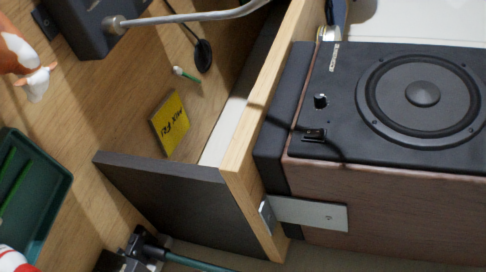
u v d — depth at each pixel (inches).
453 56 13.53
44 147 13.99
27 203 13.14
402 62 13.95
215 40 26.51
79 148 15.83
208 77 26.10
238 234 17.48
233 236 17.95
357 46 15.47
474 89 11.95
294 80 15.29
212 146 26.62
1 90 11.85
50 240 14.44
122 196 18.79
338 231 15.97
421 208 12.35
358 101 13.20
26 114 13.03
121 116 18.28
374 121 12.33
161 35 20.63
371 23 31.06
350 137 12.45
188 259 18.74
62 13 13.02
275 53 16.21
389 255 16.41
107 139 17.48
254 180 14.02
